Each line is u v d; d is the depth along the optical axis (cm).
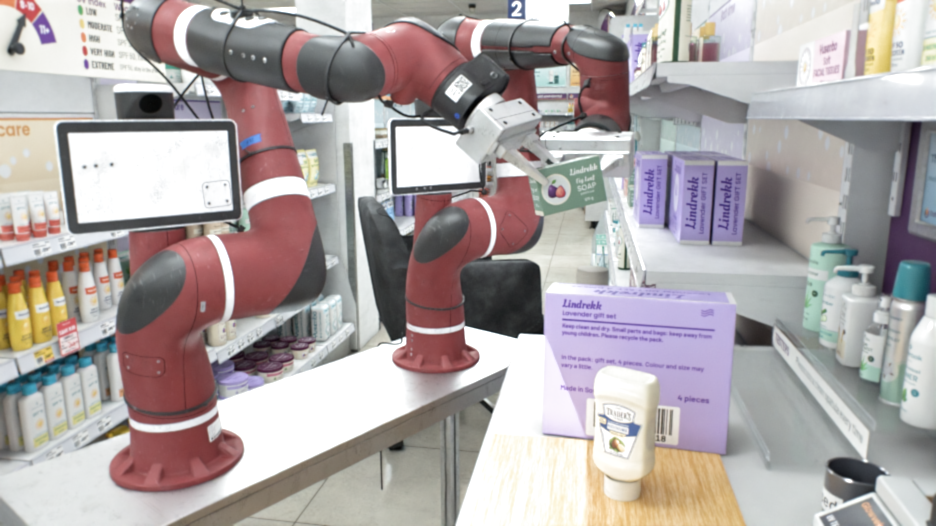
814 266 118.6
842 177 129.4
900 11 75.1
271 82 93.4
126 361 103.7
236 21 94.0
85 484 107.7
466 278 258.3
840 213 129.9
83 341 191.6
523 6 793.1
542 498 78.9
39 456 177.7
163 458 108.0
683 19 137.7
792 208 160.5
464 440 290.0
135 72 224.7
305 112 351.4
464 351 160.3
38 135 224.1
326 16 363.7
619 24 465.5
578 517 75.1
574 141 106.0
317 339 358.6
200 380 110.0
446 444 195.9
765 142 187.4
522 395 109.0
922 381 81.8
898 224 119.7
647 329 88.8
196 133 106.4
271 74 91.9
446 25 143.0
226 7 1244.6
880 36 81.6
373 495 248.0
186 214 107.4
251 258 103.7
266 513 236.9
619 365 90.6
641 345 89.4
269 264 105.1
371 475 261.9
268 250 106.0
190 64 102.9
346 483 256.2
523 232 154.3
